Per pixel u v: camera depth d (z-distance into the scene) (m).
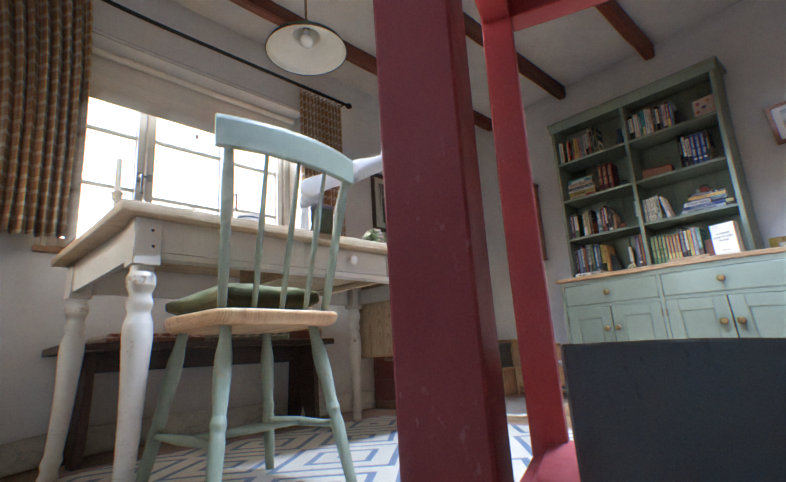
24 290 2.088
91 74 2.574
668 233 3.292
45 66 2.227
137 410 1.198
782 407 0.214
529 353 0.554
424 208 0.210
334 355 3.113
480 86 3.895
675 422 0.225
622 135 3.599
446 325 0.195
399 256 0.210
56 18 2.315
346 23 3.094
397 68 0.230
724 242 2.743
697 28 3.371
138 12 2.696
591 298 3.184
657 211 3.186
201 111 2.961
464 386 0.188
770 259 2.575
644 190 3.374
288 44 2.109
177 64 2.787
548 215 3.963
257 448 1.889
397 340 0.203
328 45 2.119
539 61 3.612
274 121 3.331
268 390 1.491
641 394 0.232
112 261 1.418
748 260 2.628
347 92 3.729
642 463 0.227
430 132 0.216
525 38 3.341
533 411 0.541
